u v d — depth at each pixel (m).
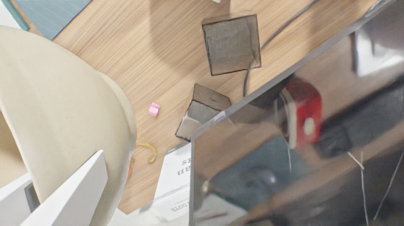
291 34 0.382
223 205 0.179
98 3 0.363
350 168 0.132
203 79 0.422
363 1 0.351
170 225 0.504
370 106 0.151
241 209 0.165
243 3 0.361
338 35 0.236
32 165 0.067
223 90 0.432
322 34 0.380
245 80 0.417
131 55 0.404
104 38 0.390
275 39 0.386
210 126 0.282
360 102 0.160
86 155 0.092
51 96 0.085
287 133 0.188
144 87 0.432
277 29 0.379
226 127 0.256
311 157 0.157
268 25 0.376
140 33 0.386
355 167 0.130
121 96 0.167
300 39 0.385
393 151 0.120
